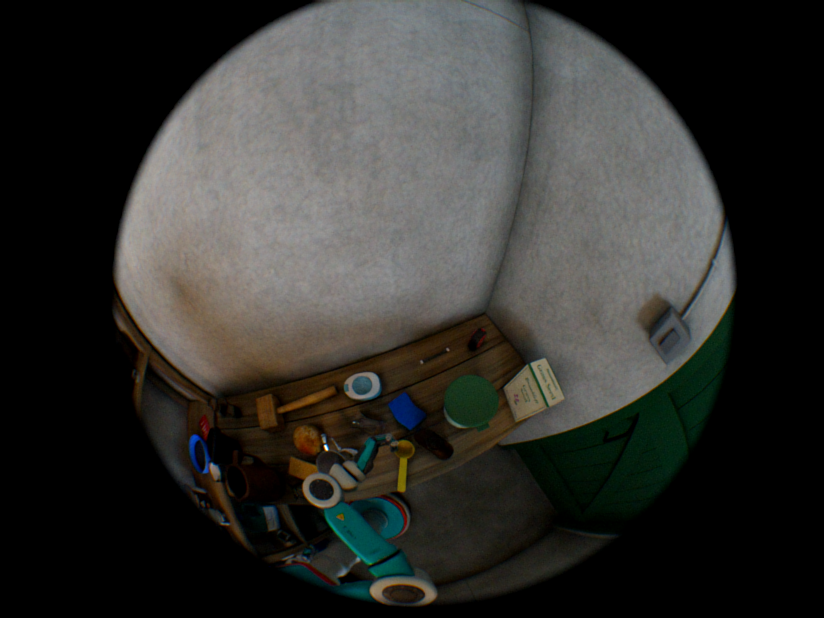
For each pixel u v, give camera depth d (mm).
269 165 187
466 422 367
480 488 757
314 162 224
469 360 620
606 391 302
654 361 174
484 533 474
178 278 163
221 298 261
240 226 216
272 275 307
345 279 399
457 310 680
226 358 345
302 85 120
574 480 411
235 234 218
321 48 75
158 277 113
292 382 526
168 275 138
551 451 595
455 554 349
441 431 451
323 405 486
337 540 196
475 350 648
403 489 319
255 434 353
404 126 241
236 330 323
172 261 137
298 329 422
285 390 500
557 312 444
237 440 306
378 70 149
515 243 524
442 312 646
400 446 412
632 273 222
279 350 432
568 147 250
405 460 370
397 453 384
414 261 452
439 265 496
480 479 807
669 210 102
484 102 241
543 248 434
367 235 357
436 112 238
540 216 408
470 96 226
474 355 634
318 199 268
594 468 326
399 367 602
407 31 90
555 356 476
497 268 621
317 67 105
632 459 165
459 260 516
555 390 352
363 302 466
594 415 332
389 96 193
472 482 797
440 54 145
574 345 404
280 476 267
